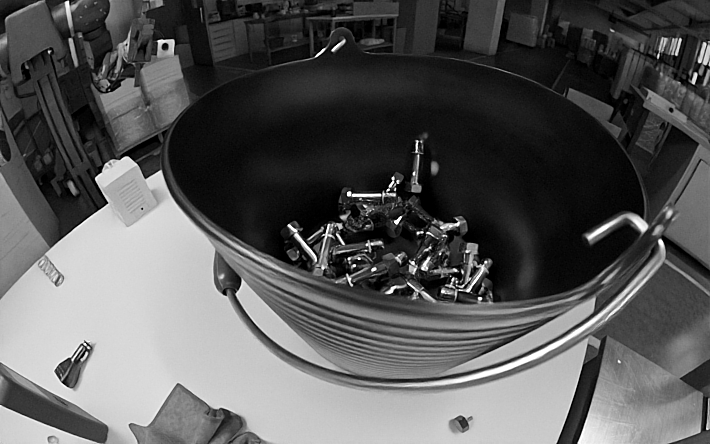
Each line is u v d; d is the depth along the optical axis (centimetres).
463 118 32.1
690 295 107.6
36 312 24.9
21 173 92.9
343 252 32.0
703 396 22.7
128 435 18.0
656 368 30.4
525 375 25.3
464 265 31.2
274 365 26.3
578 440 25.8
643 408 26.1
